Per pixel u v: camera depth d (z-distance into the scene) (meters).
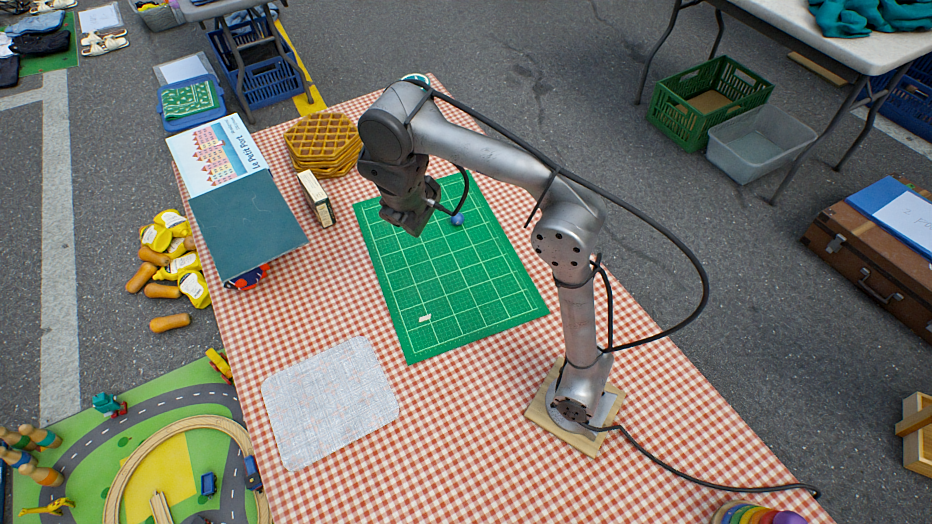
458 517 0.810
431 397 0.931
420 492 0.834
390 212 0.758
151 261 1.993
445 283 1.077
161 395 1.739
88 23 3.294
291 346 1.005
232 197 1.079
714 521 0.780
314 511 0.824
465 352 0.983
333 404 0.928
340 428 0.901
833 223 1.875
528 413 0.897
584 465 0.850
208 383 1.758
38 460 1.624
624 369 0.949
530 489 0.831
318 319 1.039
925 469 1.481
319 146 1.262
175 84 2.601
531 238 0.560
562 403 0.791
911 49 1.556
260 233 1.015
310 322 1.036
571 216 0.537
